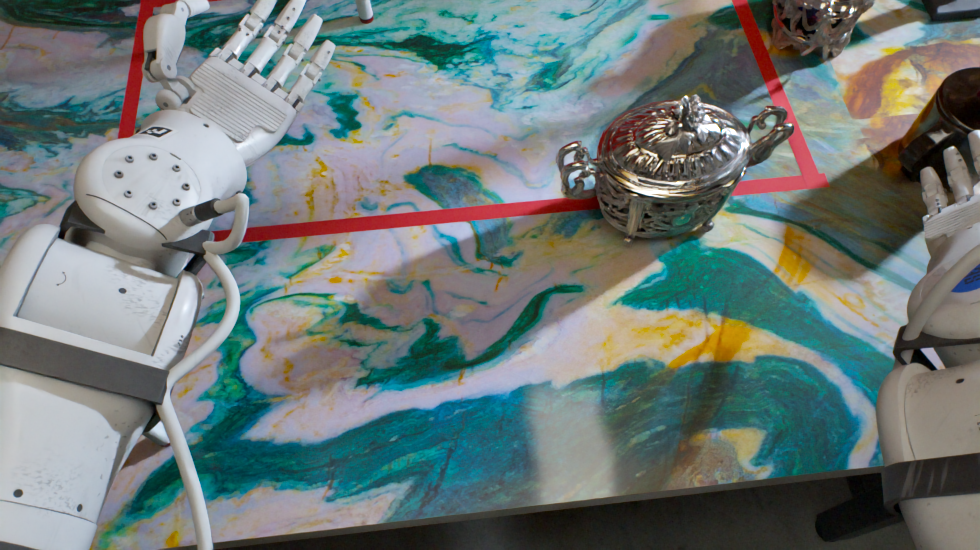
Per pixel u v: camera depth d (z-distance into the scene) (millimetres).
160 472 588
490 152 732
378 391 615
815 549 1258
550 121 748
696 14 815
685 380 611
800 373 611
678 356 622
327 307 654
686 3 824
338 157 735
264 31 823
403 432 598
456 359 627
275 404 612
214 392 619
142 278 401
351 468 585
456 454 588
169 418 372
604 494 569
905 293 643
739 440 586
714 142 589
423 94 771
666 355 622
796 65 774
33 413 344
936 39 786
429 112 759
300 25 826
